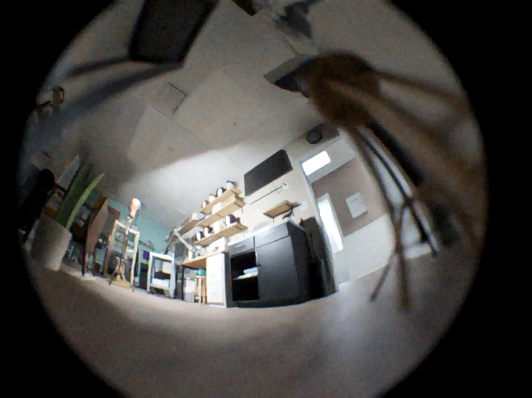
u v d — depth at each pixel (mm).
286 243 1435
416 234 518
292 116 2350
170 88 1693
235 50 1366
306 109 2225
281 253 1419
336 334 179
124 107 1636
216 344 220
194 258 2417
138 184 3264
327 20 344
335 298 767
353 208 2599
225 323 505
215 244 2414
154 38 253
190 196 3841
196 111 2132
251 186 2890
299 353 144
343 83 193
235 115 2295
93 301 194
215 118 2304
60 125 51
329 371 67
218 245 2363
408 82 105
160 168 2987
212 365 114
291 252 1352
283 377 79
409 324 65
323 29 458
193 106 2047
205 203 3557
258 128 2532
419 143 71
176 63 346
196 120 2268
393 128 243
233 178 3479
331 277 1337
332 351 115
